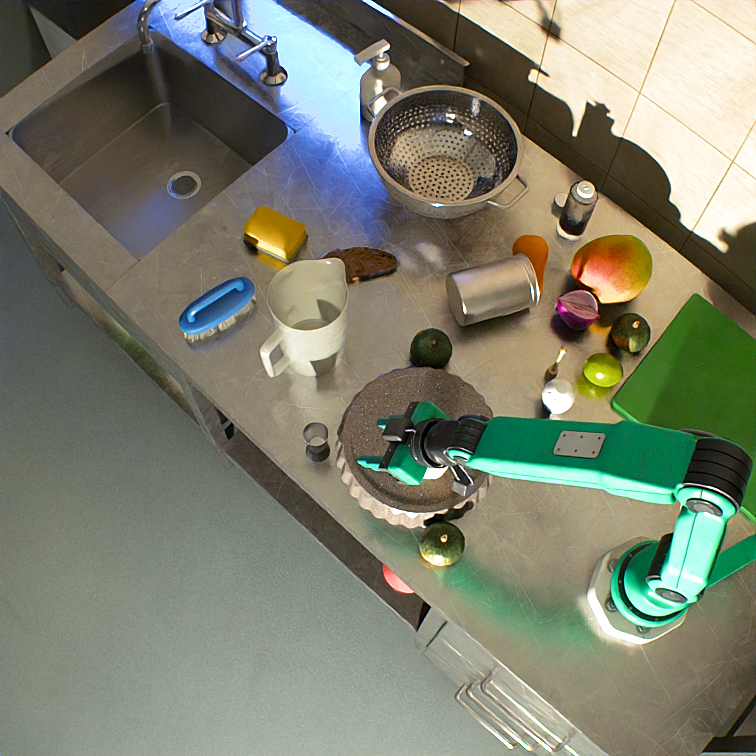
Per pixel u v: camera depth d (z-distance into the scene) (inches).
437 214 61.73
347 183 66.61
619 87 60.56
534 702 55.81
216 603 87.05
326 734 82.30
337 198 66.06
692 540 38.33
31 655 84.05
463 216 62.36
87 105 74.55
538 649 53.72
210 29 71.32
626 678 53.00
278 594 87.62
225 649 85.28
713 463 34.45
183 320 59.95
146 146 80.72
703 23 50.21
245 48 72.05
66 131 74.75
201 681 83.93
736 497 34.08
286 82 70.53
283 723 82.60
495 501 57.40
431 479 55.88
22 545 88.52
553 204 66.02
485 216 65.75
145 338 69.13
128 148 80.62
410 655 85.57
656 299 63.46
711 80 53.37
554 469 39.44
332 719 82.90
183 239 64.44
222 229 64.82
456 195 65.42
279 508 91.05
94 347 97.53
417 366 60.92
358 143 68.13
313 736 82.19
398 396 57.97
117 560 88.37
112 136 80.57
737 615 54.56
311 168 67.10
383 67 63.99
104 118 77.74
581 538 56.54
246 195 66.03
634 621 51.03
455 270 63.88
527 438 41.46
